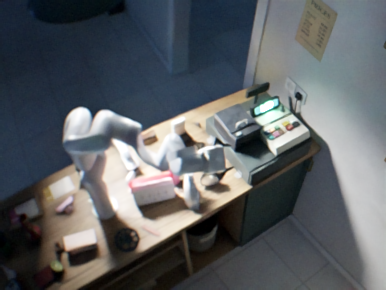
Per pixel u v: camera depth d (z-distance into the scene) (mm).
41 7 686
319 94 1990
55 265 1125
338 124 1982
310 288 2443
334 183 2209
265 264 2452
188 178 1463
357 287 2515
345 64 1786
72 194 1393
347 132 1960
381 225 2078
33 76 2647
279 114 2009
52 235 1225
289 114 2034
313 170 2300
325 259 2638
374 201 2034
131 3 3553
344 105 1897
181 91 3231
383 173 1902
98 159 1272
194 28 3889
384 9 1523
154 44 3374
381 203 2003
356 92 1809
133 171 1584
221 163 1383
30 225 1082
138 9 3443
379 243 2157
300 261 2561
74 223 1313
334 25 1736
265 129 1906
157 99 3069
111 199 1412
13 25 2901
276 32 2033
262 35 2115
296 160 2025
